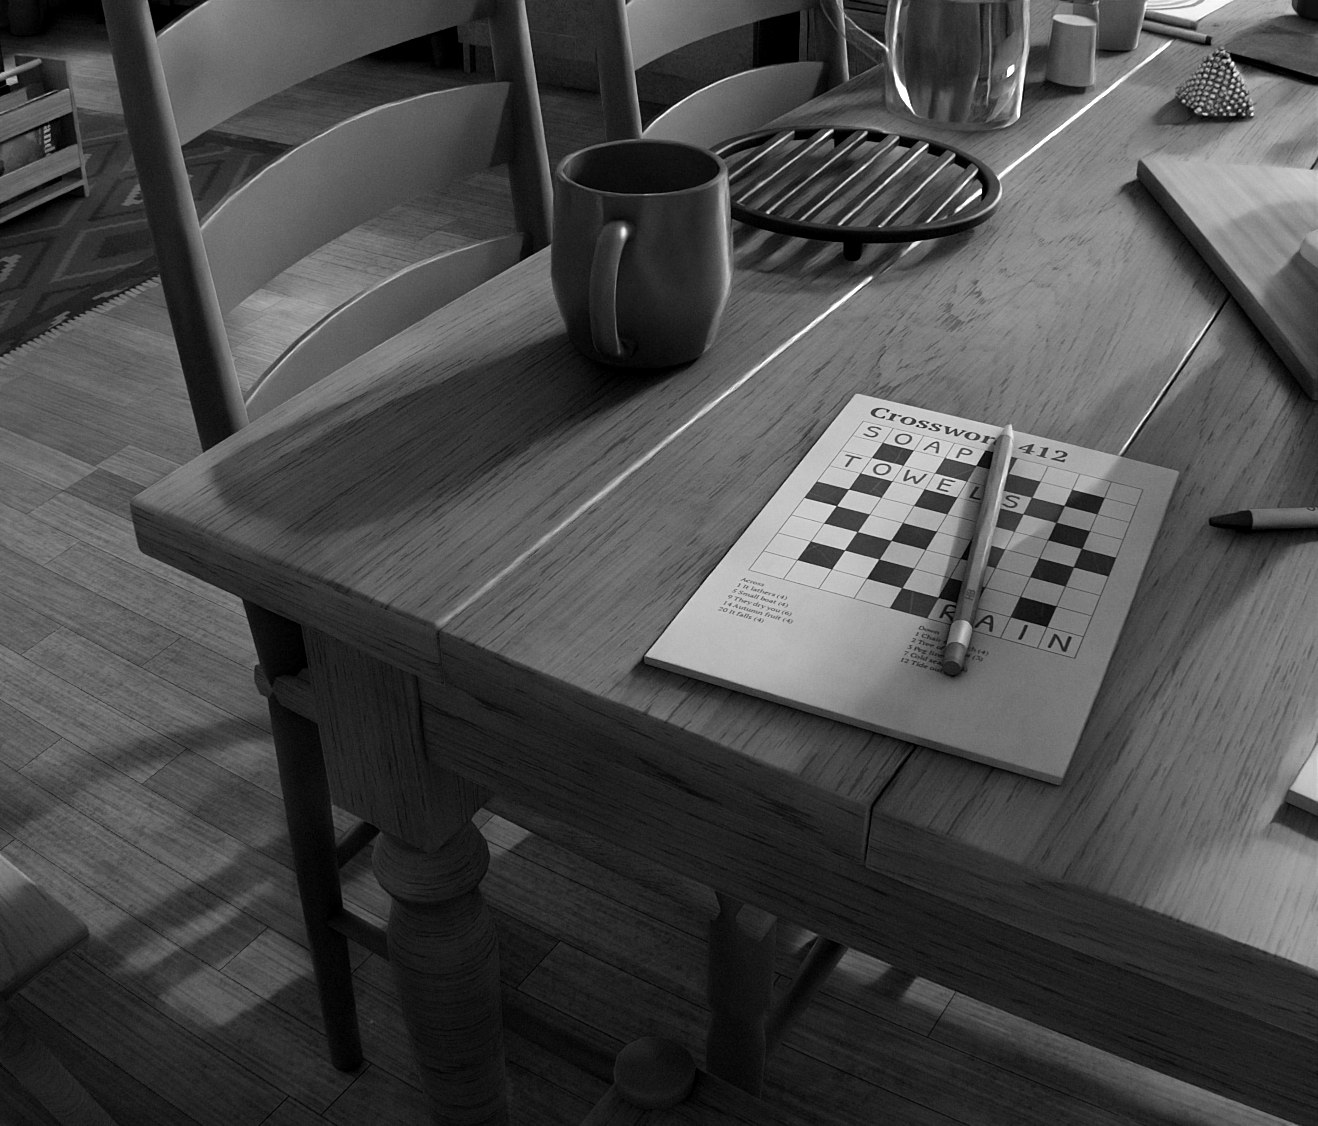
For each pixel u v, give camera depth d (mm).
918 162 955
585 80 3495
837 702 516
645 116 3339
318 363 1022
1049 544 592
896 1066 1286
